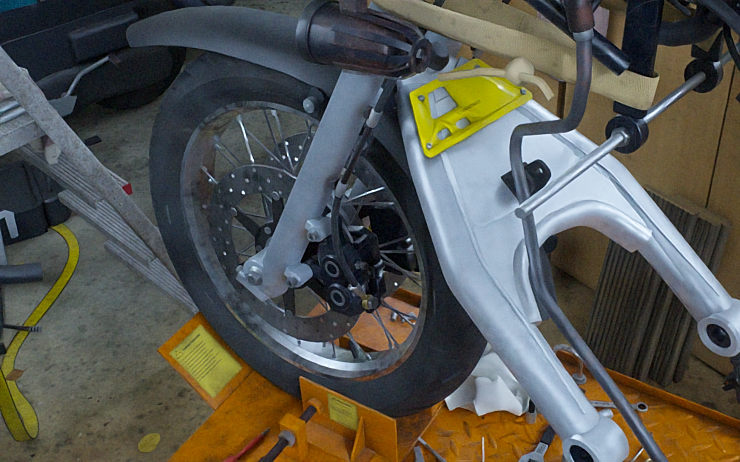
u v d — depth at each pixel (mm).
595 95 2441
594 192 1327
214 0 3525
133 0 3252
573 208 1299
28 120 1983
